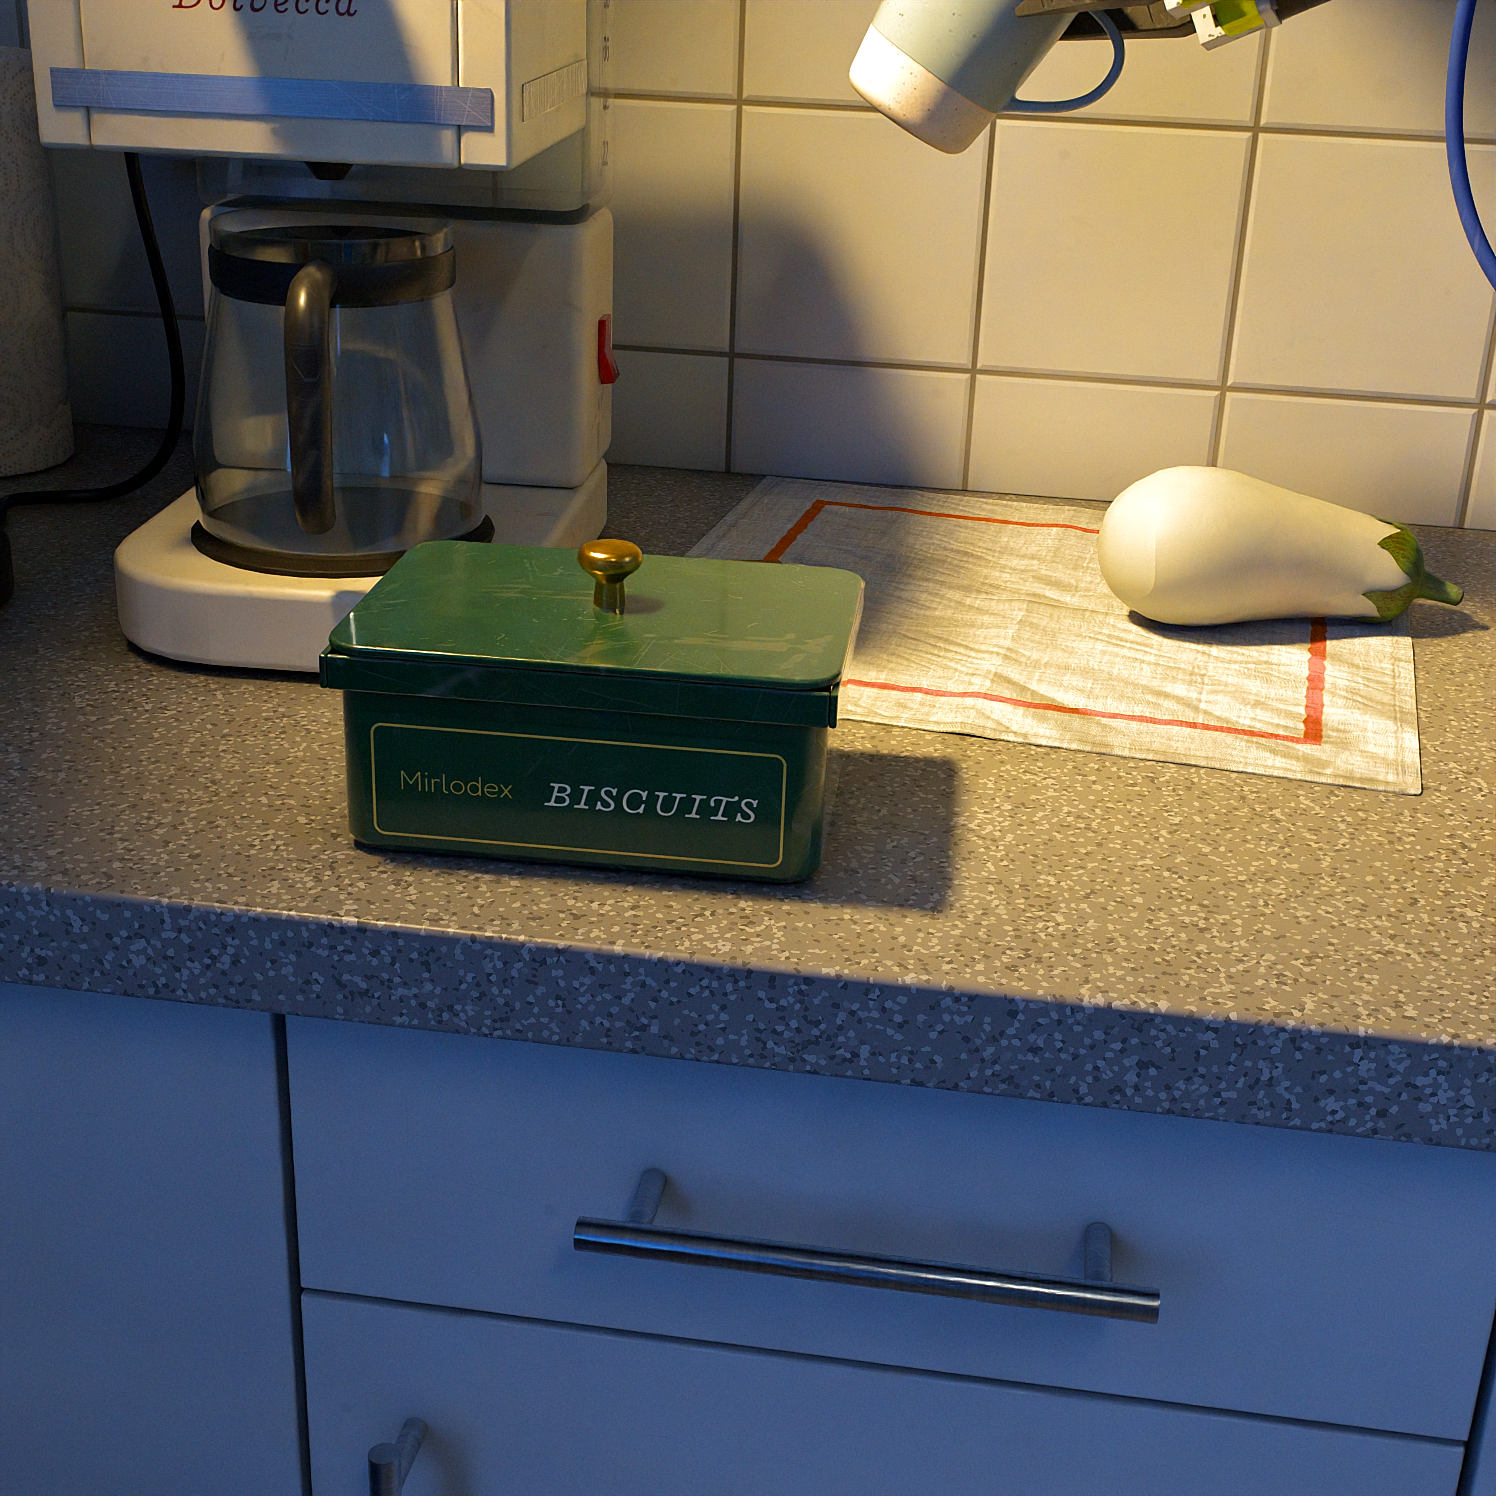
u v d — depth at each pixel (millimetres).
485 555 798
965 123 892
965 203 1146
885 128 1138
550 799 715
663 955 673
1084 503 1192
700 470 1228
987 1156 728
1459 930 708
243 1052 762
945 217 1151
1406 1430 744
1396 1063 646
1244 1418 755
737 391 1206
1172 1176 720
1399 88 1089
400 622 723
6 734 821
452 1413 810
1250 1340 740
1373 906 723
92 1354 828
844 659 707
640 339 1204
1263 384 1158
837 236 1164
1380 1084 650
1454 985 672
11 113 1096
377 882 713
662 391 1213
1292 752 849
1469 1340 726
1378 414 1154
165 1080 772
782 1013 674
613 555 733
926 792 801
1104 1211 729
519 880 718
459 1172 767
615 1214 763
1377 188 1110
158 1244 802
